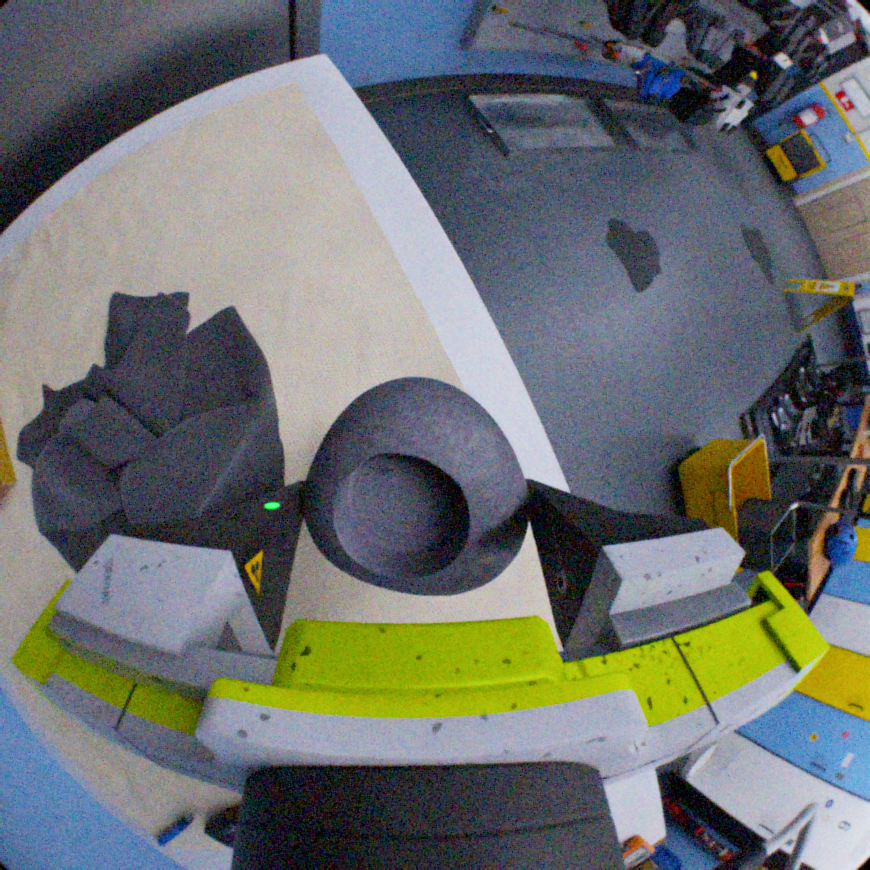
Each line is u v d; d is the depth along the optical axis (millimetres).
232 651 62
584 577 81
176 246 186
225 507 190
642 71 767
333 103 209
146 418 163
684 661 54
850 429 2066
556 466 241
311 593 205
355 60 828
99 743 152
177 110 178
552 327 1222
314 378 207
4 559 143
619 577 65
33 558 154
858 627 1183
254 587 79
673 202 1420
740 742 1279
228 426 169
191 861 151
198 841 161
